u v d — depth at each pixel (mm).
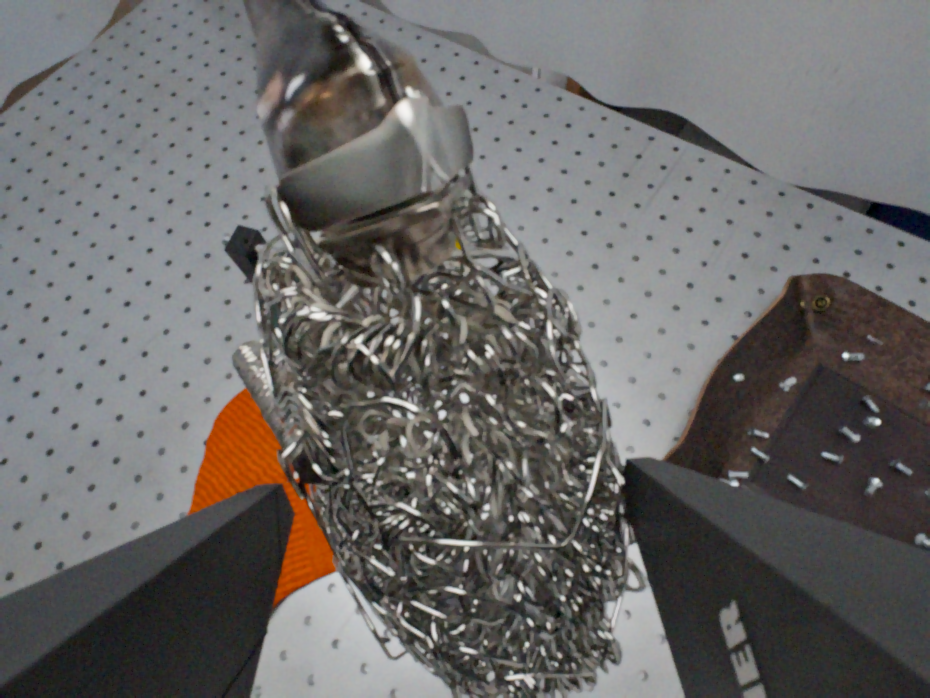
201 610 82
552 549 89
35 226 550
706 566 78
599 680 370
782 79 453
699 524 80
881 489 399
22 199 566
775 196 509
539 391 100
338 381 80
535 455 97
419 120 64
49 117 607
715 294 474
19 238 546
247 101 599
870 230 491
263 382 127
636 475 110
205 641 82
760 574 63
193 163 570
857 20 388
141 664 67
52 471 451
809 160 485
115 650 63
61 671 55
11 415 473
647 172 529
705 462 405
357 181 68
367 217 75
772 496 402
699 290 477
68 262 531
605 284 485
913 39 380
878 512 394
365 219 75
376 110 66
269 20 75
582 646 115
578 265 494
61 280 523
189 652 78
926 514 391
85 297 514
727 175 521
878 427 416
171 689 73
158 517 431
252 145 574
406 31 626
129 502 437
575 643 121
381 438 92
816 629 53
